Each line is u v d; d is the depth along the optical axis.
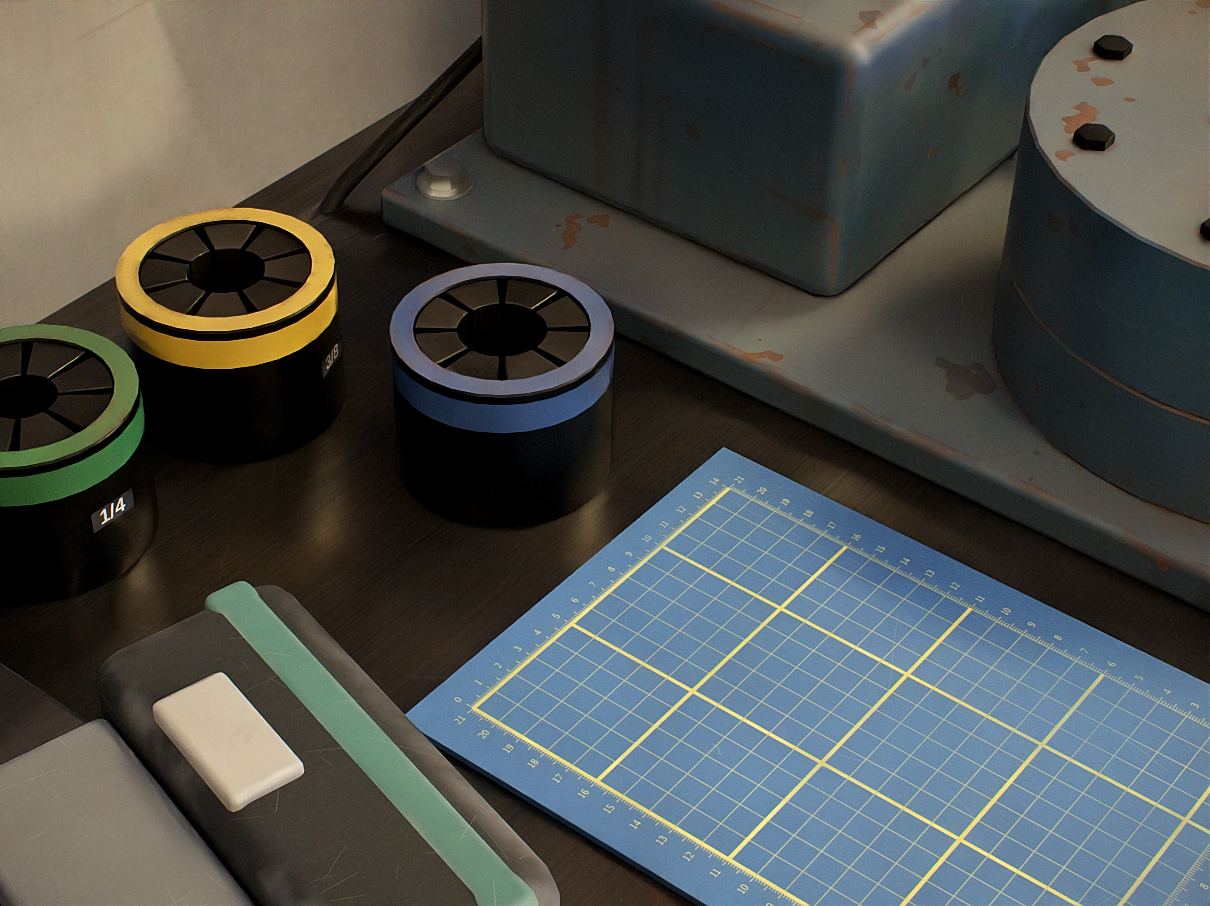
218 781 0.461
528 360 0.772
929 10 0.831
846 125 0.818
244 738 0.469
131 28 1.148
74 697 0.727
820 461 0.825
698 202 0.881
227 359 0.788
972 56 0.873
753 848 0.677
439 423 0.770
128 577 0.771
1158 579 0.768
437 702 0.723
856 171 0.834
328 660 0.492
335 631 0.752
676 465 0.822
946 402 0.824
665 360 0.871
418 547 0.785
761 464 0.823
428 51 1.358
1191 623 0.761
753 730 0.715
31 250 1.154
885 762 0.705
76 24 1.115
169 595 0.764
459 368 0.768
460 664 0.741
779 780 0.699
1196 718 0.722
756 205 0.862
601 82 0.881
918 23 0.827
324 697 0.482
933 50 0.843
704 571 0.773
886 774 0.701
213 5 1.192
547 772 0.700
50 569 0.751
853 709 0.723
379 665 0.740
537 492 0.785
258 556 0.780
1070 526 0.782
